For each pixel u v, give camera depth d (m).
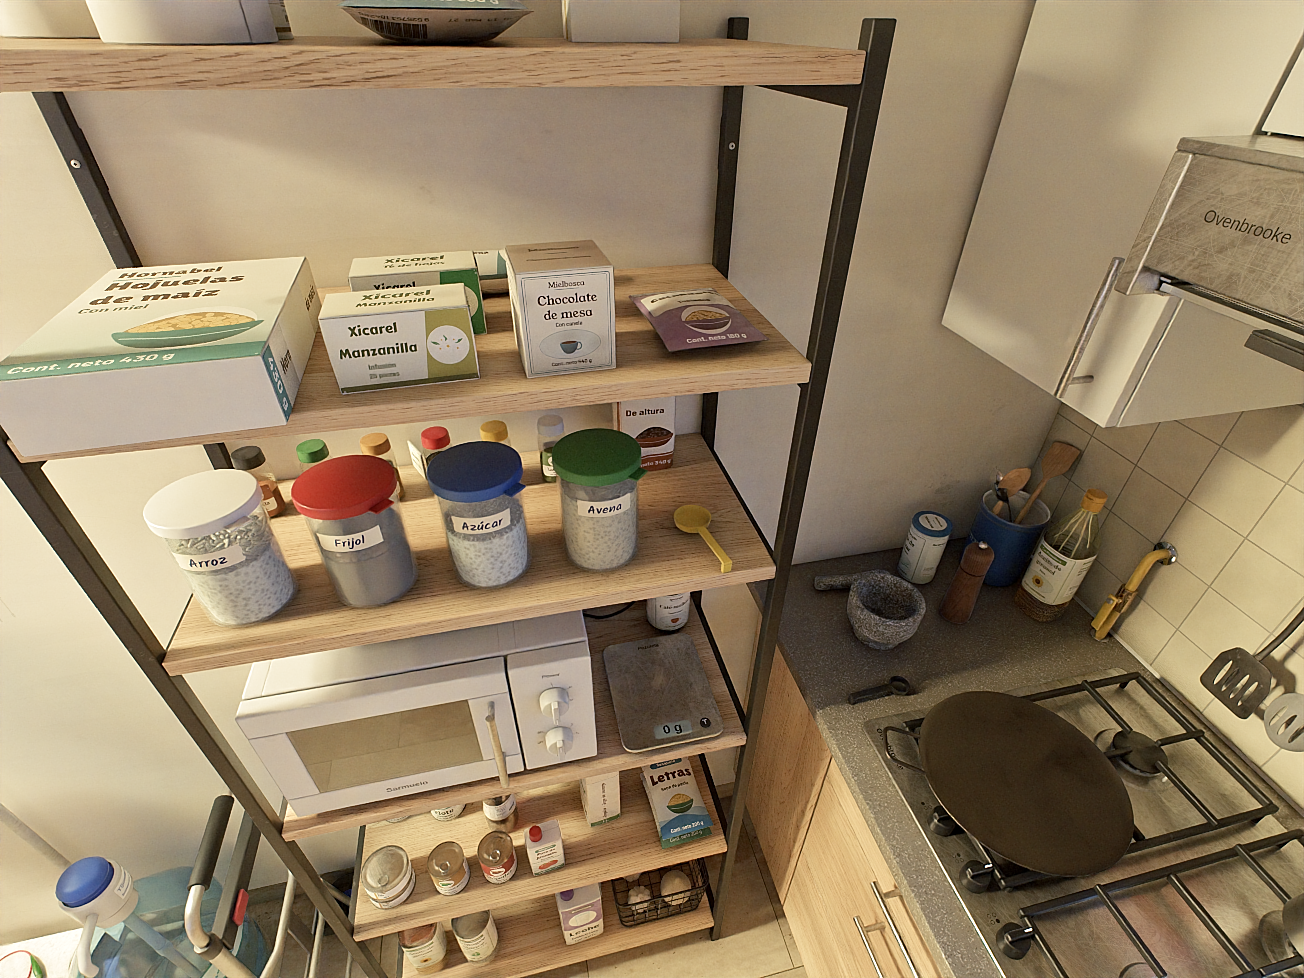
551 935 1.486
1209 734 1.028
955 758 0.938
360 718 0.830
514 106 0.754
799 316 1.003
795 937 1.446
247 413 0.530
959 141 0.898
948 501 1.337
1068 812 0.876
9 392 0.473
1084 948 0.784
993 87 0.865
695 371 0.634
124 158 0.700
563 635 0.888
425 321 0.570
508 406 0.603
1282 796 0.946
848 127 0.535
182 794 1.332
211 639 0.716
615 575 0.805
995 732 0.973
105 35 0.448
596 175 0.817
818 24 0.775
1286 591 0.910
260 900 1.636
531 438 1.022
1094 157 0.754
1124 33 0.700
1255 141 0.556
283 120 0.712
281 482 0.957
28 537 0.929
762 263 0.937
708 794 1.366
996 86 0.865
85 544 0.599
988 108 0.880
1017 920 0.808
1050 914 0.813
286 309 0.598
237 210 0.752
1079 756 0.943
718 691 1.121
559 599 0.770
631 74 0.468
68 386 0.482
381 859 1.187
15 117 0.660
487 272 0.769
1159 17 0.663
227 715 1.229
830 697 1.078
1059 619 1.224
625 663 1.146
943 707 1.006
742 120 0.818
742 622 1.418
